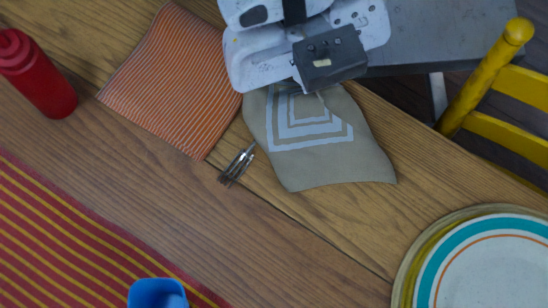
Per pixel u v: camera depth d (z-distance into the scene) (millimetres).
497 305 774
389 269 797
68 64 876
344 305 785
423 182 829
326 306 784
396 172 833
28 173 830
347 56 611
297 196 824
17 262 797
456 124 923
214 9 900
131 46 884
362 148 818
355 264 799
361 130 768
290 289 790
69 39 887
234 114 851
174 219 815
